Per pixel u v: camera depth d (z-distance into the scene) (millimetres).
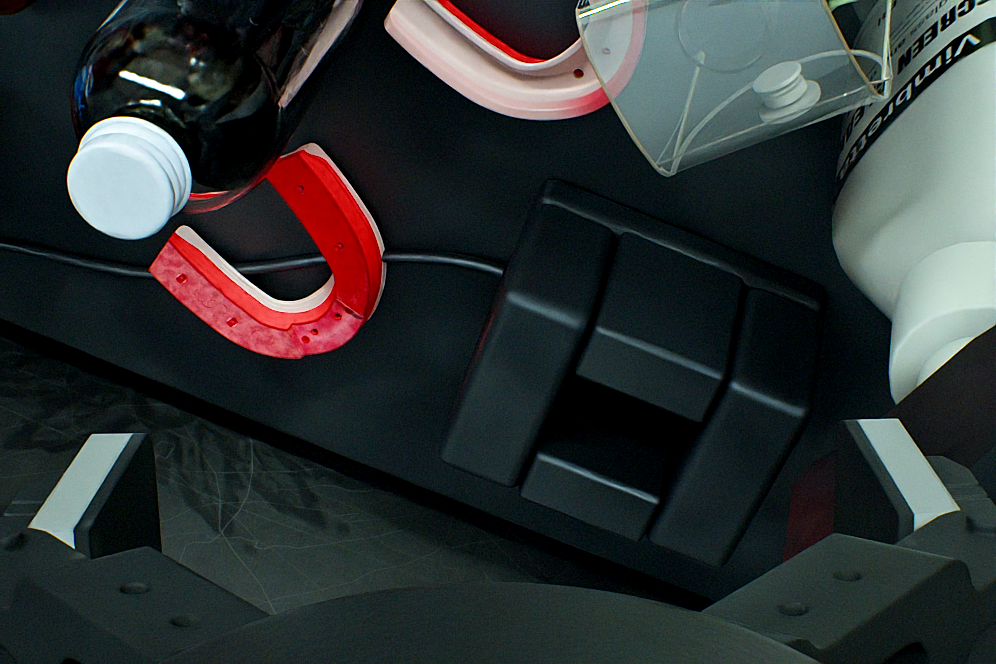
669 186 483
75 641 156
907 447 211
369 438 553
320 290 518
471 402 466
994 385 288
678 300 463
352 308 508
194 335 544
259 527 555
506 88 469
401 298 521
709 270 477
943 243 344
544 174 489
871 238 367
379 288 514
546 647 96
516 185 492
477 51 465
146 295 539
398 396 542
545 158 486
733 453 459
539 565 580
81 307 546
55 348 582
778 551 547
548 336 449
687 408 454
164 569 163
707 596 563
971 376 297
